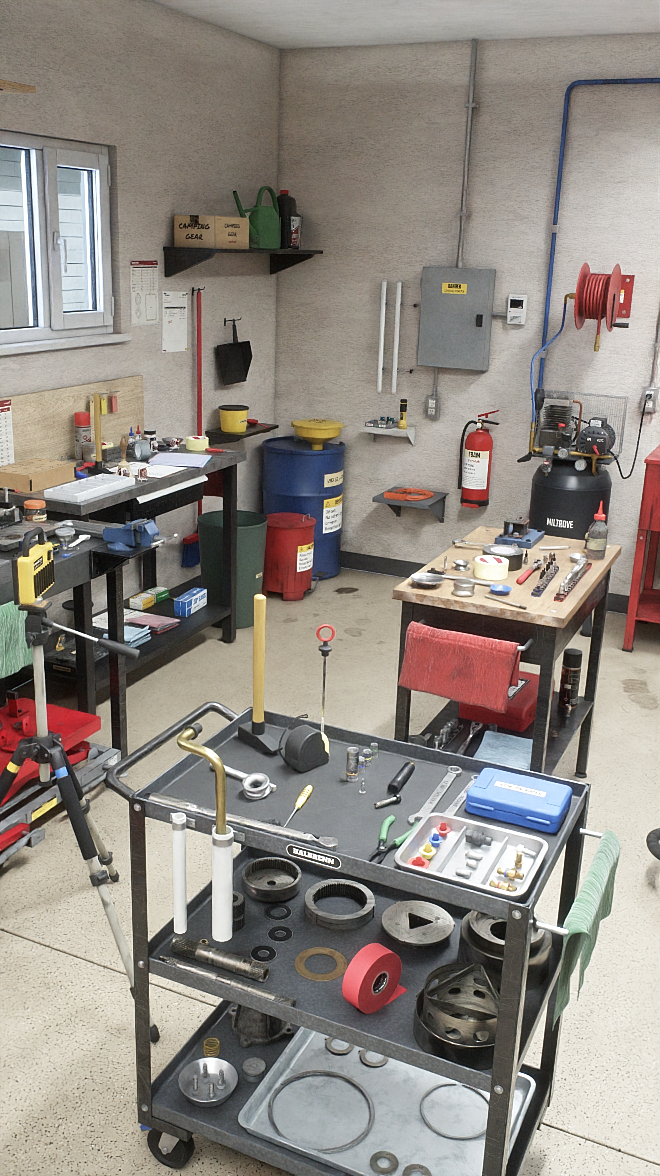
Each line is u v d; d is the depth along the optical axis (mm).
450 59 5271
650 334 5225
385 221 5627
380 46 5396
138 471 4174
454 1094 2191
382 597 5780
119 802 3606
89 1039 2542
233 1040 2321
